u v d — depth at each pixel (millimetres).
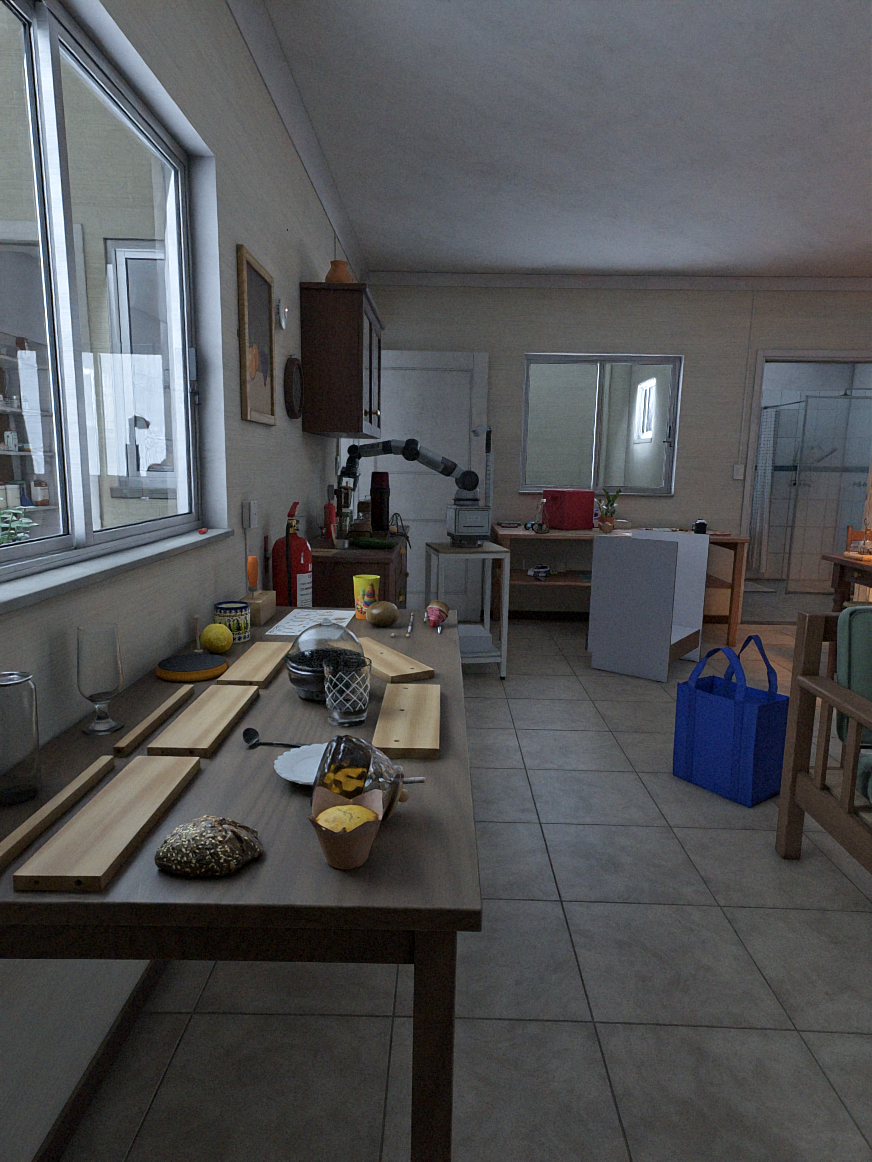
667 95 2771
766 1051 1584
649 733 3407
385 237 4550
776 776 2773
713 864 2304
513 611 5822
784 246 4616
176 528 2008
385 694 1438
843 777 2042
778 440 7946
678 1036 1615
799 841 2333
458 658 1780
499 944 1899
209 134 2012
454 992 832
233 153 2231
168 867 834
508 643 5045
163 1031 1601
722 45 2450
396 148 3267
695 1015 1677
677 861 2316
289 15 2328
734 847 2410
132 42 1528
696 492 5662
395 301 5452
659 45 2451
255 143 2480
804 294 5421
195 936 838
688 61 2544
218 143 2089
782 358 5493
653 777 2929
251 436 2485
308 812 991
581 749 3197
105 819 928
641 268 5153
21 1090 1199
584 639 5208
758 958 1875
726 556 5742
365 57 2551
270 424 2663
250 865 861
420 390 5390
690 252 4758
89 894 802
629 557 4238
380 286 5436
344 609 2336
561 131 3073
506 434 5603
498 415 5580
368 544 3177
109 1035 1499
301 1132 1371
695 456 5618
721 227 4263
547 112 2913
